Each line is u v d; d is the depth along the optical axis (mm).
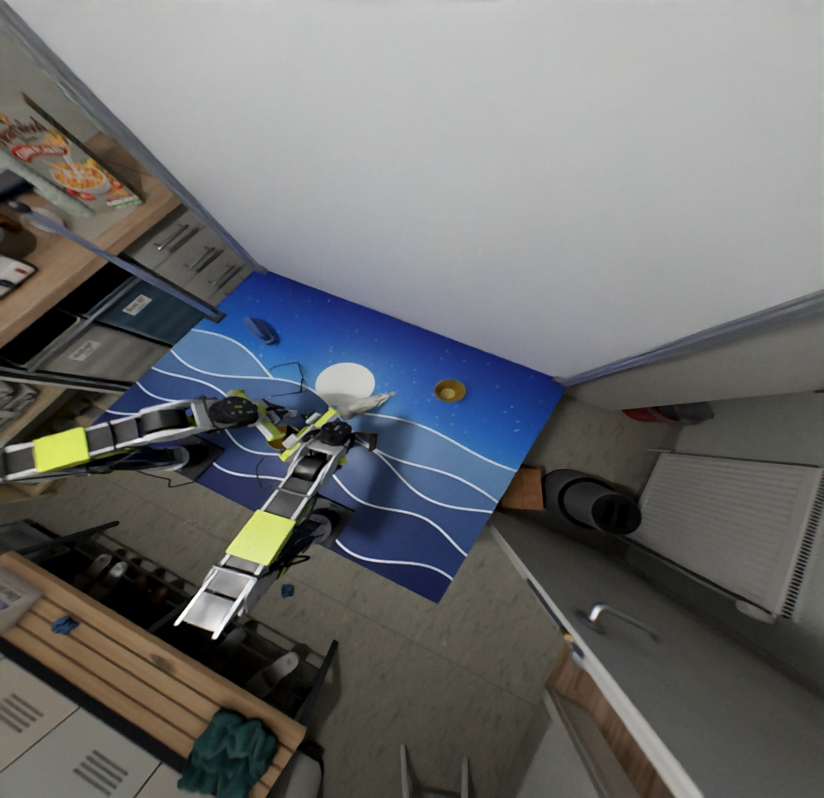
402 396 879
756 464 1046
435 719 1267
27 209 495
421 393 881
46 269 937
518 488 1325
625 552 1373
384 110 320
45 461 392
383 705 1284
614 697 370
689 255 338
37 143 781
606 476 1563
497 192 361
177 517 1530
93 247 601
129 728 949
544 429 1644
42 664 1015
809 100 197
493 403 869
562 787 1012
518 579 1423
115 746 896
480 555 1457
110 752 880
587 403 1687
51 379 1128
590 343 615
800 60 184
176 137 515
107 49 393
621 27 200
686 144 245
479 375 896
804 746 416
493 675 1311
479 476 806
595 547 1461
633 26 198
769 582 821
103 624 1036
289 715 1175
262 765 849
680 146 248
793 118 208
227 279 1464
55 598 1063
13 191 468
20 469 391
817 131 209
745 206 270
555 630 1358
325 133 380
